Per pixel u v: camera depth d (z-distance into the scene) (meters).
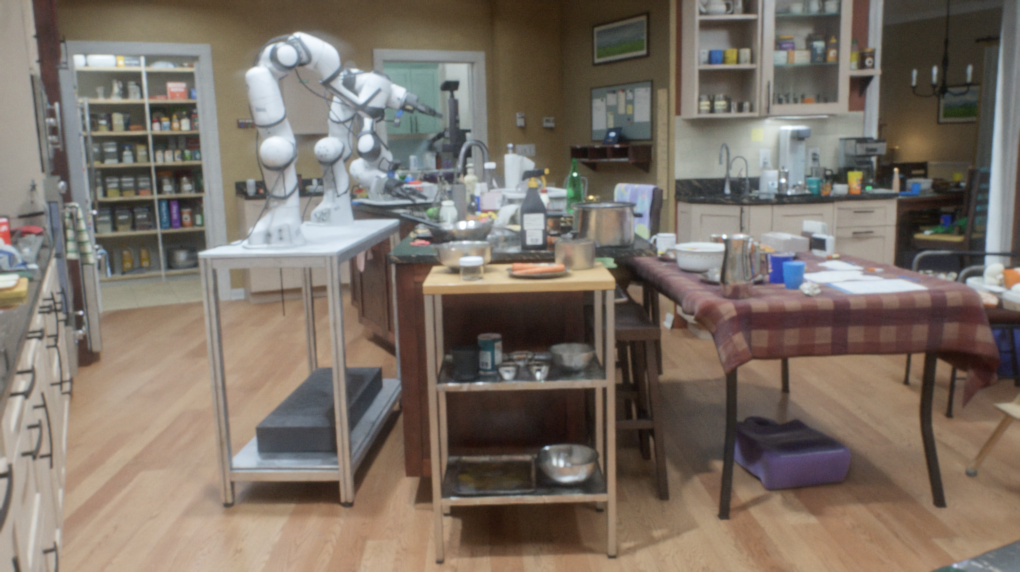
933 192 7.203
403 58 7.656
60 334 3.839
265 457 3.099
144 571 2.582
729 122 5.467
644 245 2.885
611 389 2.491
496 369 2.563
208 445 3.673
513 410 2.934
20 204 4.149
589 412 3.311
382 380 3.956
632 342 3.399
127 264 8.407
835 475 3.062
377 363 4.987
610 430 2.512
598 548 2.651
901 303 2.665
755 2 5.123
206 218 7.270
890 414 3.840
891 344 2.686
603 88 7.642
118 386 4.643
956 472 3.167
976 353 2.668
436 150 10.469
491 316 2.877
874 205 5.138
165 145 8.433
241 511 2.993
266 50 2.944
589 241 2.630
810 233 3.831
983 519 2.779
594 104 7.800
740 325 2.621
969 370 2.751
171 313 6.706
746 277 2.714
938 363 4.664
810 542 2.653
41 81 4.432
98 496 3.158
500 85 7.981
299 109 7.136
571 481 2.601
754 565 2.520
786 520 2.809
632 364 3.409
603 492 2.590
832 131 5.522
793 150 5.345
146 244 8.564
